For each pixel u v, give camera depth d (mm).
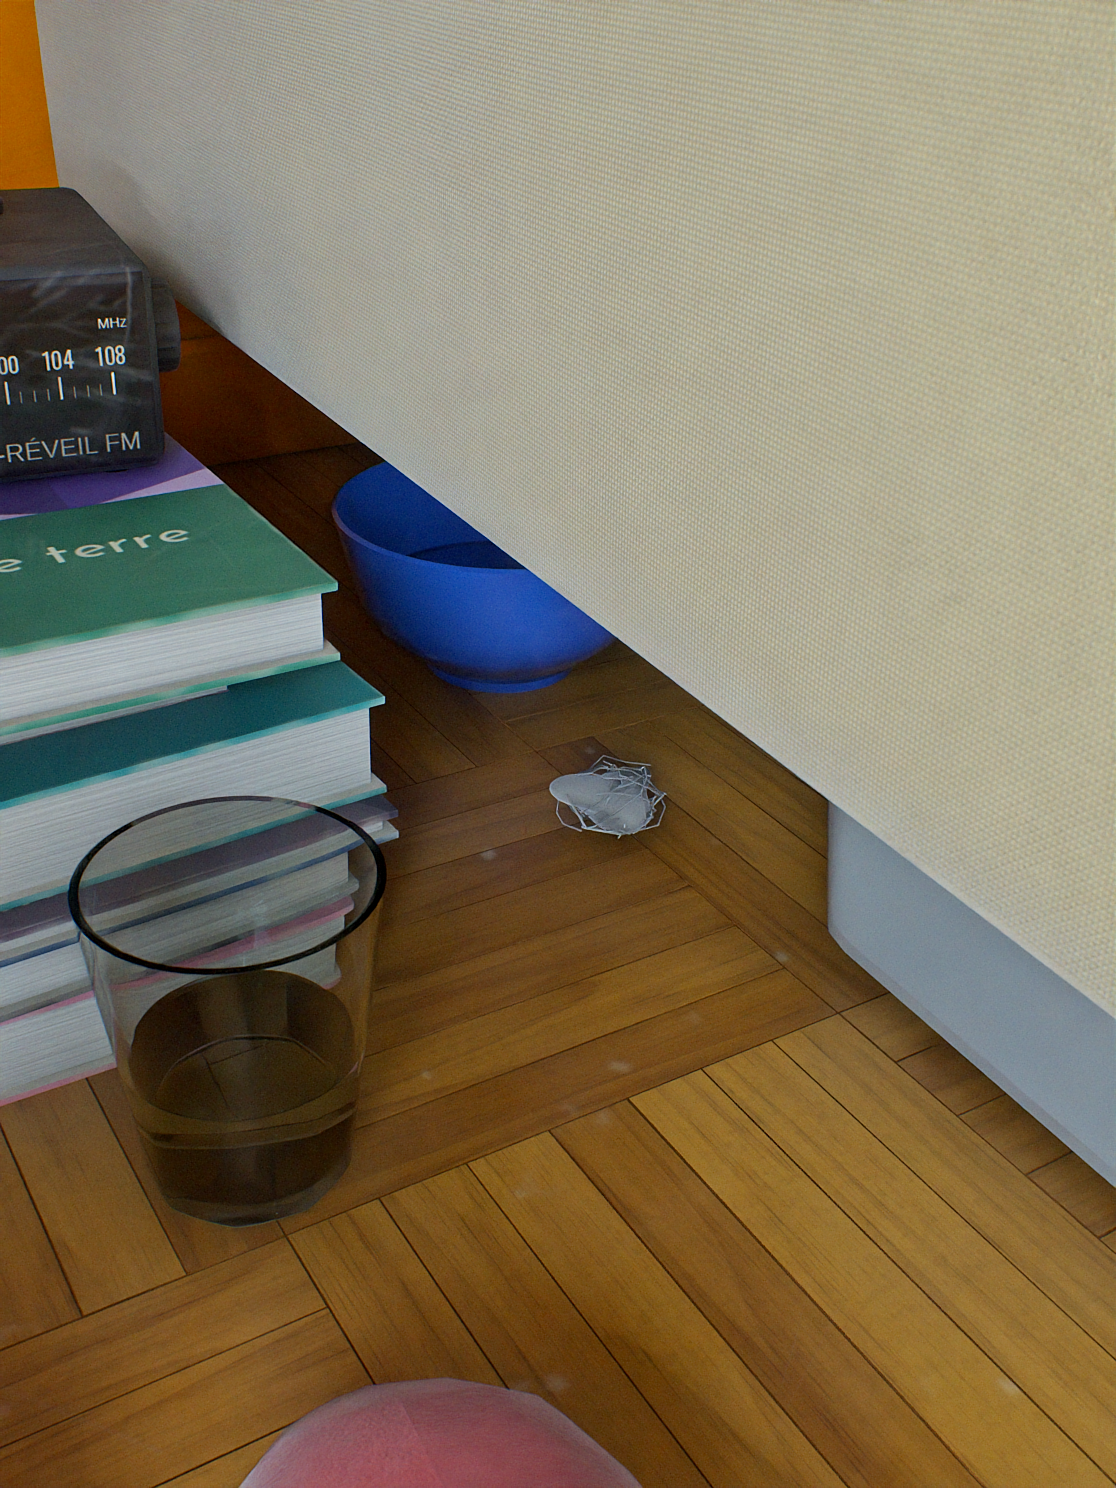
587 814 572
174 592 411
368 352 447
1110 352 218
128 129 601
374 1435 301
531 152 340
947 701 265
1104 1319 391
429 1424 303
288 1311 385
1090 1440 361
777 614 302
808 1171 431
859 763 291
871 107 249
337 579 758
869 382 263
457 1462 295
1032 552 239
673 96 294
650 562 339
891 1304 393
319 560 777
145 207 605
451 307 392
